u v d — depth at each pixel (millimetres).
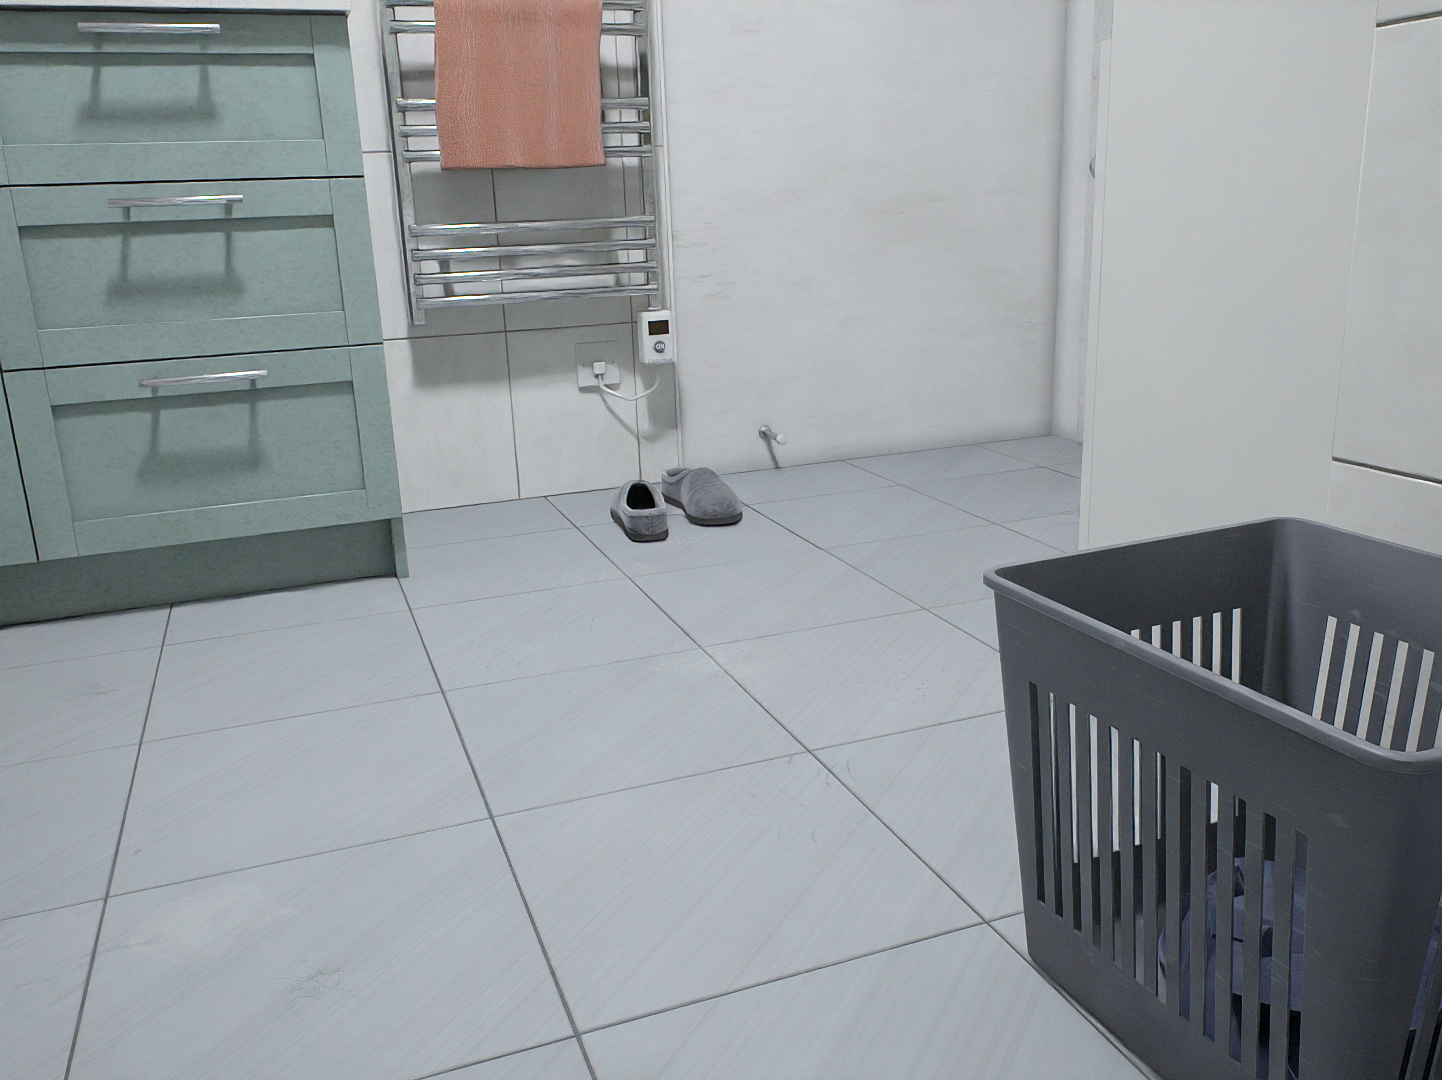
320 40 1646
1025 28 2521
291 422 1758
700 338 2428
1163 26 1134
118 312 1644
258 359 1714
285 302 1716
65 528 1677
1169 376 1187
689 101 2306
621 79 2241
